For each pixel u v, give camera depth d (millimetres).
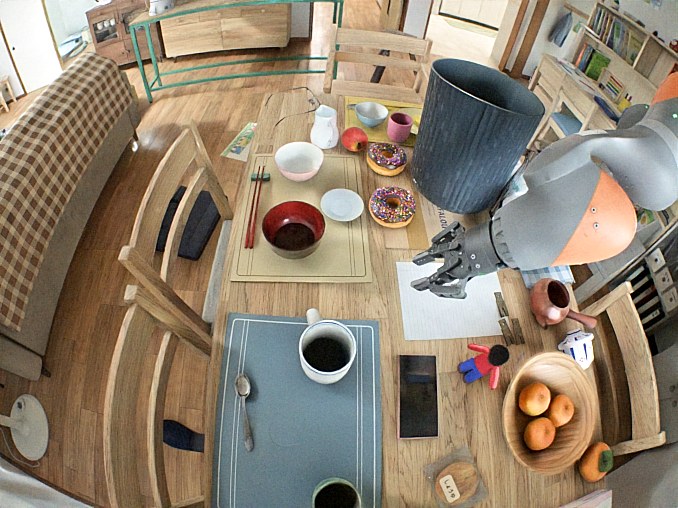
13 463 685
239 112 2090
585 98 1354
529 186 360
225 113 2079
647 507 403
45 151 901
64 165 1041
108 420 364
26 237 840
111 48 2239
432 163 645
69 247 1215
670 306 1043
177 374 1159
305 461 451
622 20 1191
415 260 566
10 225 745
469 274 460
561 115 1764
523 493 423
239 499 402
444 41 3376
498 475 447
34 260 879
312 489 426
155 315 525
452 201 678
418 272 659
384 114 893
